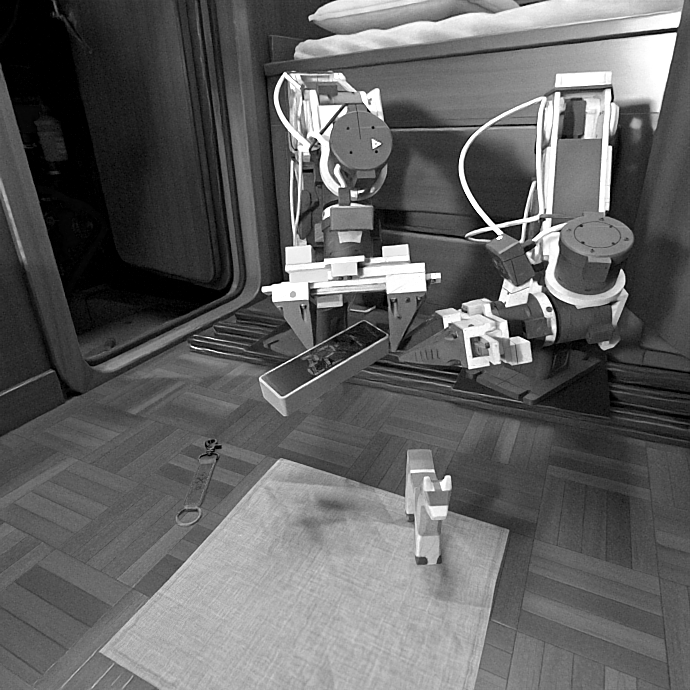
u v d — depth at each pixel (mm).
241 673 416
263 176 1252
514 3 1256
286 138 1194
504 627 448
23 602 486
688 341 599
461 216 1010
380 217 1132
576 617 455
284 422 769
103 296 2074
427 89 962
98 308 2057
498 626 449
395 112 1020
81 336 1627
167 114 1243
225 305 1239
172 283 3406
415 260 1091
